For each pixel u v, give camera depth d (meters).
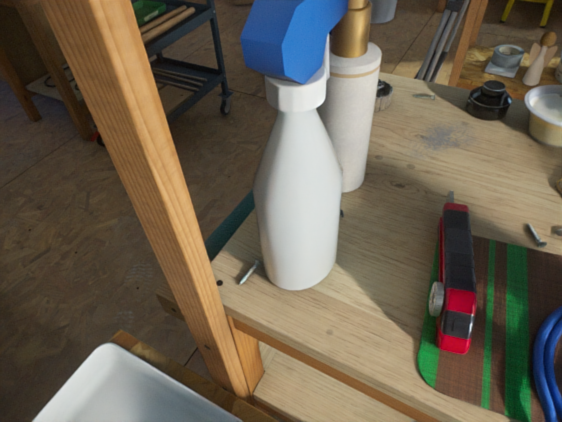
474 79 1.639
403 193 0.432
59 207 1.701
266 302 0.351
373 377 0.302
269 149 0.272
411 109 0.539
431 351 0.311
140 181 0.230
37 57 2.109
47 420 0.335
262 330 0.347
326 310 0.342
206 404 0.330
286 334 0.330
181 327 1.287
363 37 0.329
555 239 0.379
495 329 0.320
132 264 1.472
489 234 0.388
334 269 0.370
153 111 0.200
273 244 0.313
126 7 0.167
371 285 0.357
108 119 0.202
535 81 1.566
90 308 1.355
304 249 0.312
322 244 0.320
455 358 0.307
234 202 1.660
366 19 0.320
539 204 0.410
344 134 0.381
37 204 1.722
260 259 0.383
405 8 2.927
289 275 0.336
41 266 1.490
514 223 0.395
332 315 0.339
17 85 2.021
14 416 1.130
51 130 2.105
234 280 0.369
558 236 0.378
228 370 0.413
